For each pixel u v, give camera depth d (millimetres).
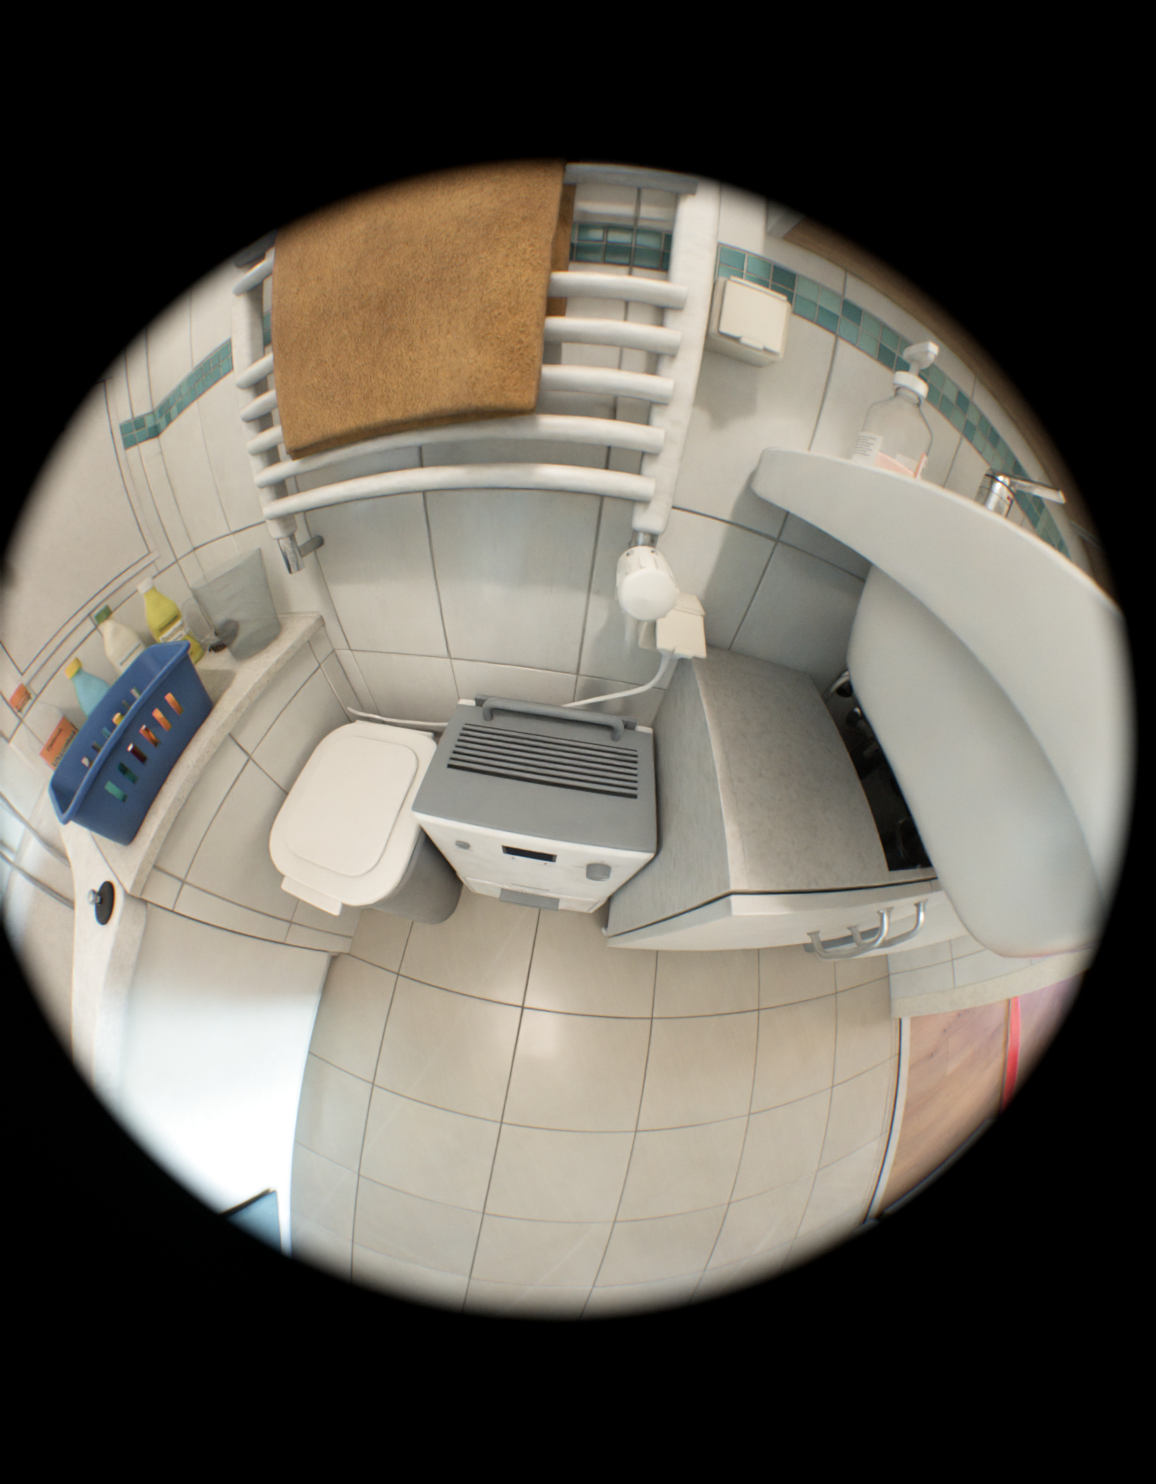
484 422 167
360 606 409
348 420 145
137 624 228
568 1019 542
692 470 229
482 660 468
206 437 153
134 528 155
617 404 192
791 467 140
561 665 456
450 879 604
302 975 416
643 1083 440
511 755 404
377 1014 497
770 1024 499
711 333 101
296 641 381
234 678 320
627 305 108
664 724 440
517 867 444
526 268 56
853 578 257
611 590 354
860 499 88
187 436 135
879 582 112
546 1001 567
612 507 277
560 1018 543
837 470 98
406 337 97
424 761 463
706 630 370
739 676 347
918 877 182
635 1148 325
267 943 345
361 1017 484
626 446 176
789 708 320
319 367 100
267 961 335
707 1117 361
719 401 167
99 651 161
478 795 366
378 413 145
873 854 204
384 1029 478
